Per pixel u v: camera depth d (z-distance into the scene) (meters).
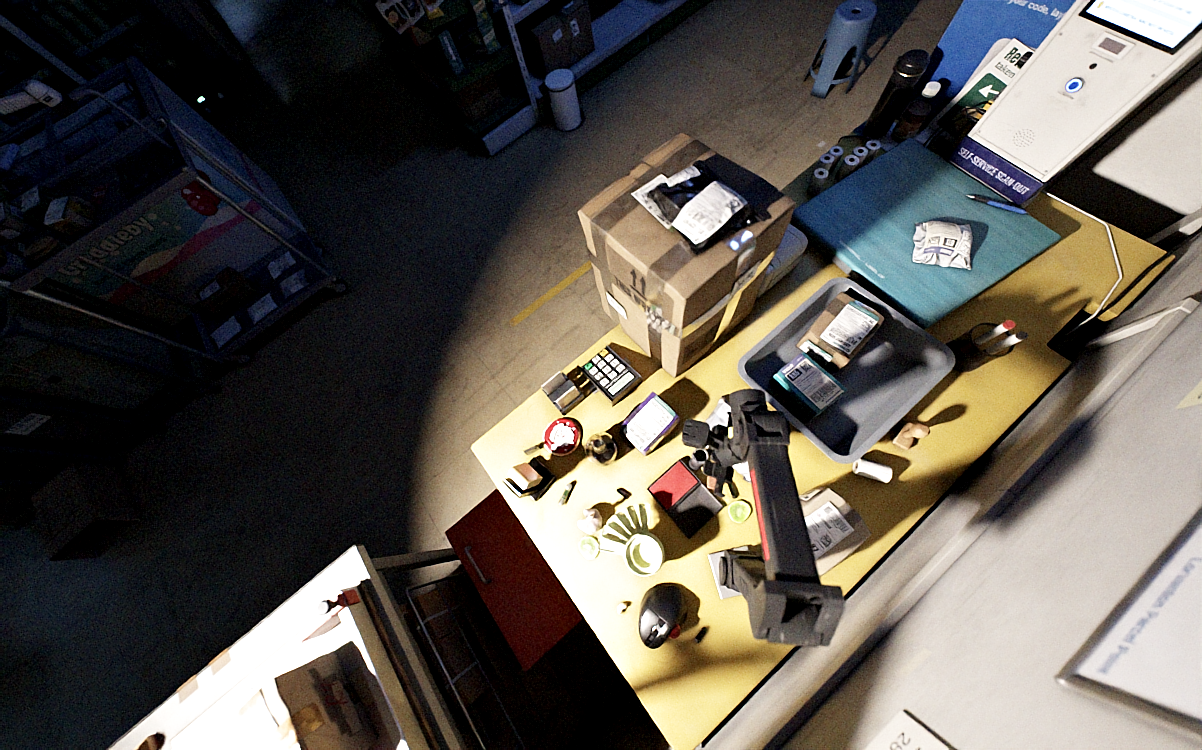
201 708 0.811
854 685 0.612
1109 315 0.927
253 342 2.273
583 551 0.910
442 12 1.789
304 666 0.727
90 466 1.989
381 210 2.501
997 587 0.559
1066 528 0.553
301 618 0.844
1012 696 0.423
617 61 2.585
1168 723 0.308
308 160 2.804
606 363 1.051
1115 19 0.719
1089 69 0.781
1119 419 0.656
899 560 0.807
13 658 1.814
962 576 0.630
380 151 2.714
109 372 1.811
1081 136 0.840
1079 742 0.348
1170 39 0.682
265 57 3.420
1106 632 0.395
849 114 2.188
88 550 1.919
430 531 1.723
